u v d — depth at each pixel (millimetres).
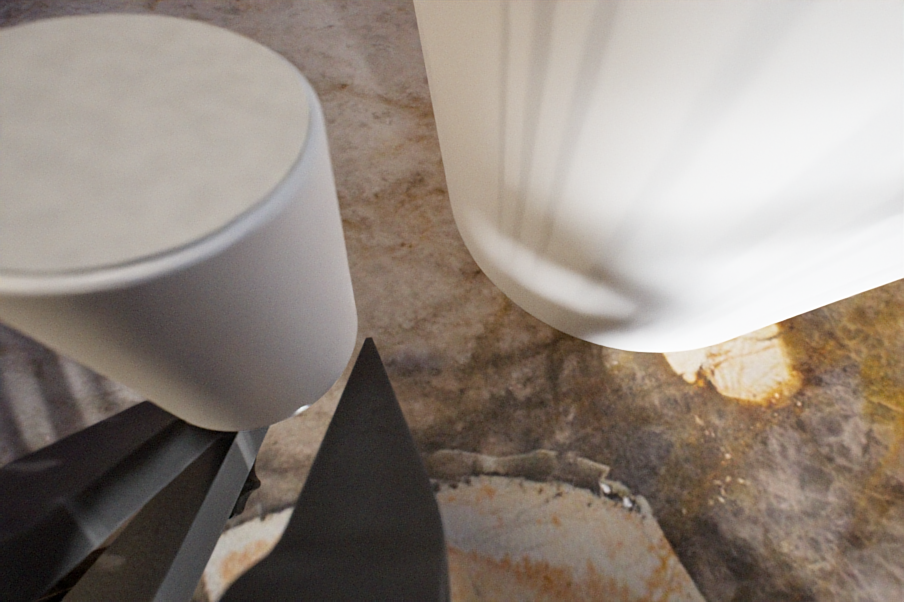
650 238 136
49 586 54
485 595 218
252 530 234
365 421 68
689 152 99
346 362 79
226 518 84
